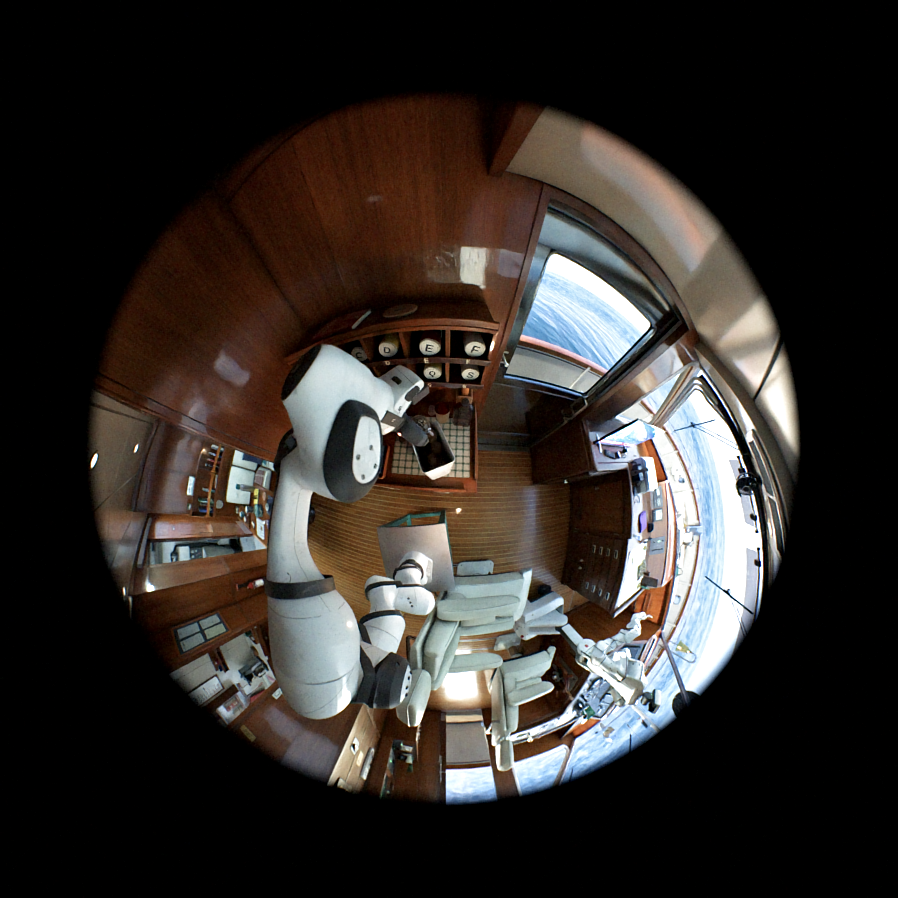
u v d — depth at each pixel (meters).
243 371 0.140
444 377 0.448
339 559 1.274
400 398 0.218
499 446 1.711
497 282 0.237
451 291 0.285
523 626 0.688
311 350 0.089
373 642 0.120
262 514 0.740
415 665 0.185
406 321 0.239
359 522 1.452
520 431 1.334
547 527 1.383
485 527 1.437
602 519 0.856
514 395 0.851
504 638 0.817
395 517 1.484
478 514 1.485
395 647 0.133
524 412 1.018
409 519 1.354
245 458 0.935
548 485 1.547
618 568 0.457
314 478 0.109
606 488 0.897
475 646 0.817
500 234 0.103
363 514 1.485
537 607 0.783
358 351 0.317
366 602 1.083
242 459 0.894
